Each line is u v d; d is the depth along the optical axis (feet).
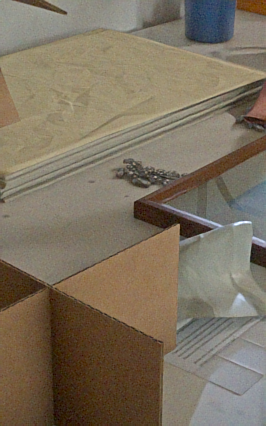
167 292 2.550
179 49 4.682
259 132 4.033
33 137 3.693
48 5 3.032
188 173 3.662
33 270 3.010
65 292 2.196
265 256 3.034
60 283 2.237
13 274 2.292
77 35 4.862
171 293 2.565
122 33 4.903
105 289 2.361
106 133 3.739
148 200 3.310
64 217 3.327
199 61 4.531
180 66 4.461
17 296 2.307
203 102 4.104
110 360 2.146
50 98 4.067
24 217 3.322
